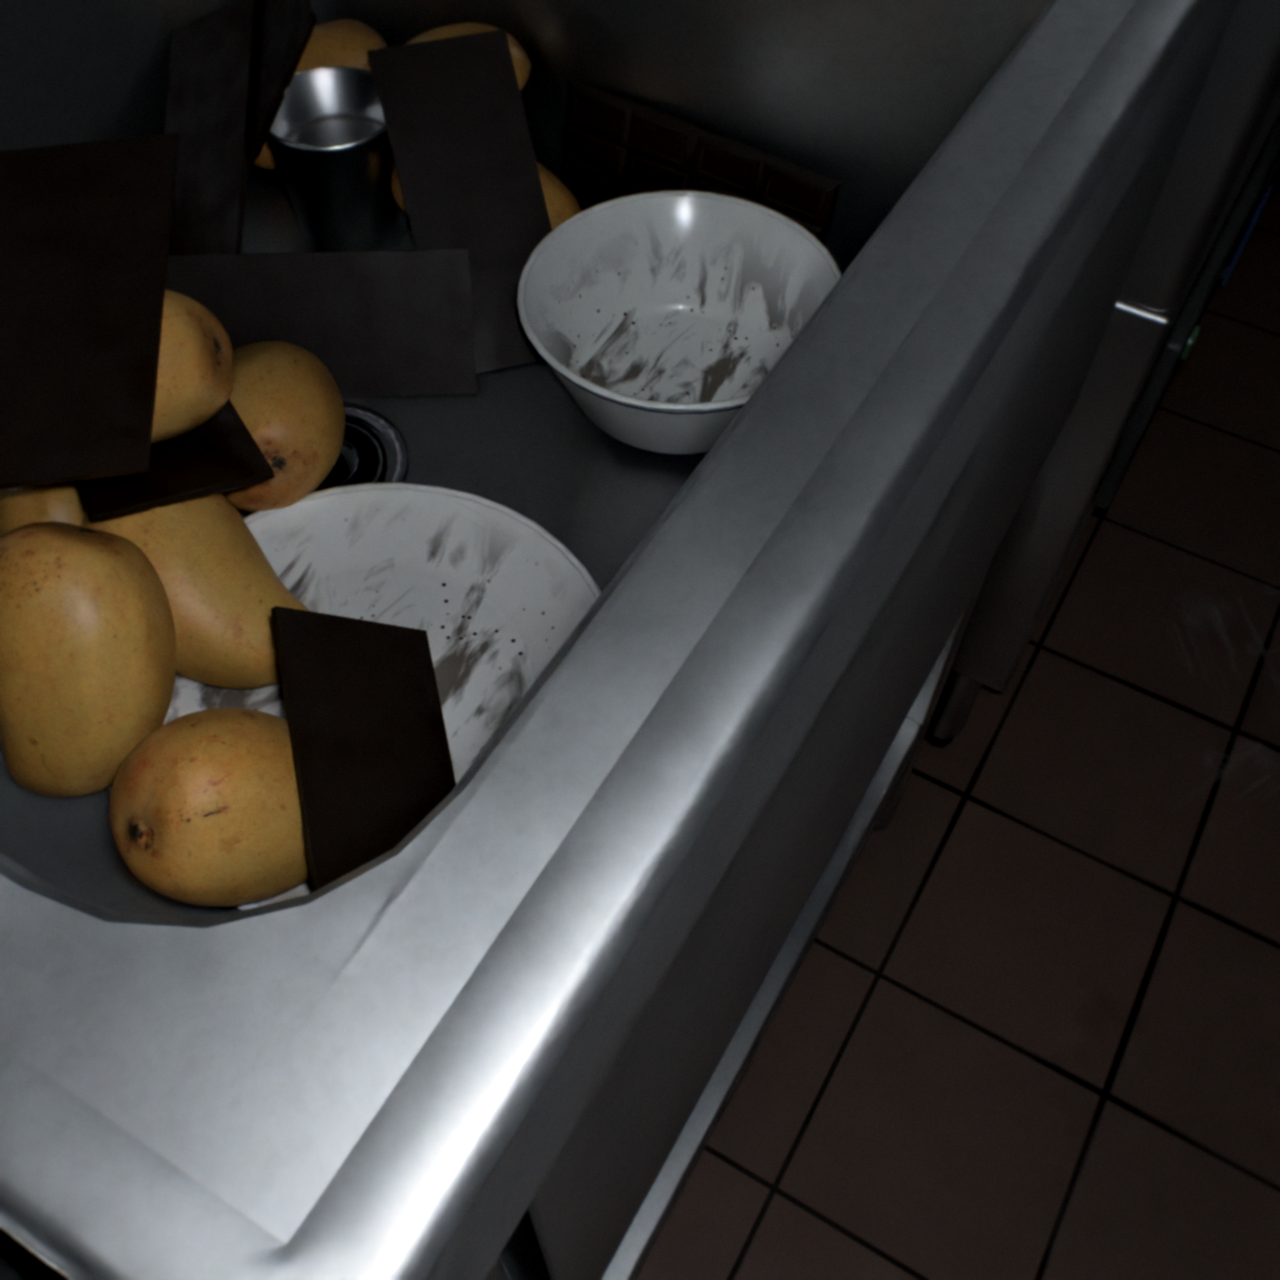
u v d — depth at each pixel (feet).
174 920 0.640
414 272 2.080
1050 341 1.390
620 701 0.710
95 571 1.467
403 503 1.939
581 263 2.134
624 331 2.218
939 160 1.008
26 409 1.474
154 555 1.639
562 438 2.105
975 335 0.880
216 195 2.164
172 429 1.669
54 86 2.131
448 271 2.081
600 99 2.278
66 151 1.683
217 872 1.379
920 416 0.834
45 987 0.613
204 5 2.334
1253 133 2.059
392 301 2.096
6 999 0.610
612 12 2.168
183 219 2.216
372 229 2.313
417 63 2.134
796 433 0.832
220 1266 0.538
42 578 1.444
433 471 2.060
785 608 0.742
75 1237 0.545
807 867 1.503
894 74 1.983
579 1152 0.899
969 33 1.878
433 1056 0.592
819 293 2.060
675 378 2.151
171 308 1.612
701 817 0.672
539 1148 0.652
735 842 0.795
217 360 1.675
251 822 1.378
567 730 0.699
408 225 2.431
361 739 1.510
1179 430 4.750
